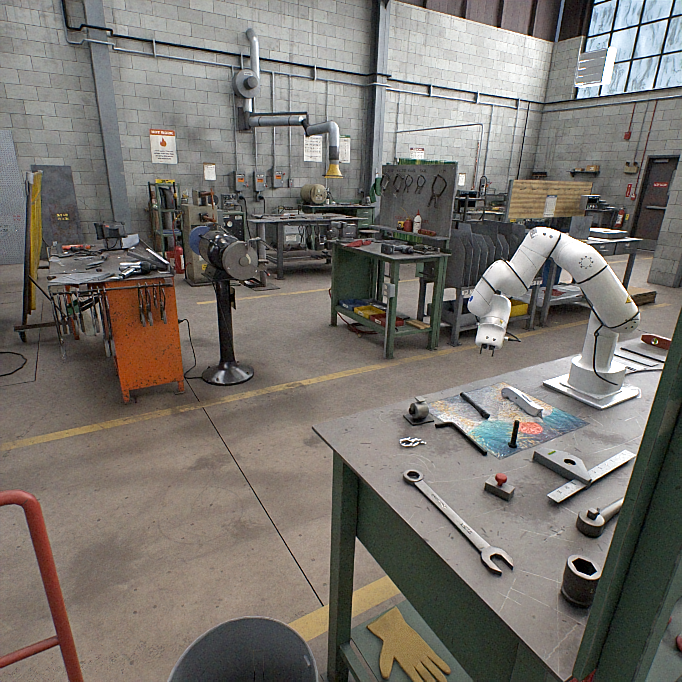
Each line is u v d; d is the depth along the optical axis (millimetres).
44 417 2859
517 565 738
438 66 10406
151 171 8132
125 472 2365
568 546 779
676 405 429
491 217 8452
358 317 4325
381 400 3209
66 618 926
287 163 9336
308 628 1581
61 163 7437
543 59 11917
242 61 8239
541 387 1378
